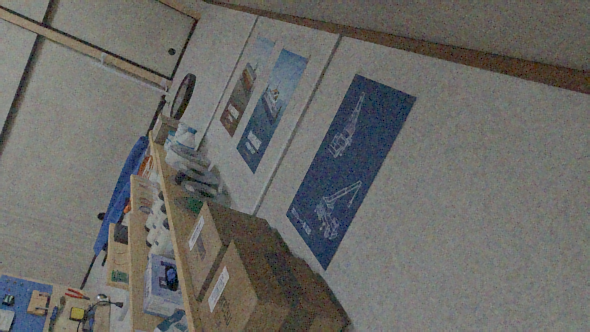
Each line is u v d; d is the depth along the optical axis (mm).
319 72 1269
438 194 752
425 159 806
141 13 3215
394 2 722
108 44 3216
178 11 3277
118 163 3488
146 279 1447
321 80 1267
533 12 478
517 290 582
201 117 2285
